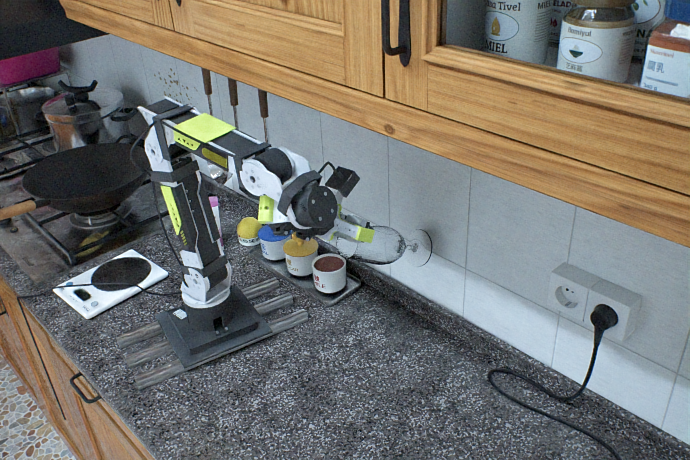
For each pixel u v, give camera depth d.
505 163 0.657
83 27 1.454
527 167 0.636
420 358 1.274
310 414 1.168
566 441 1.089
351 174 1.083
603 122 0.555
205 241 1.232
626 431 1.085
